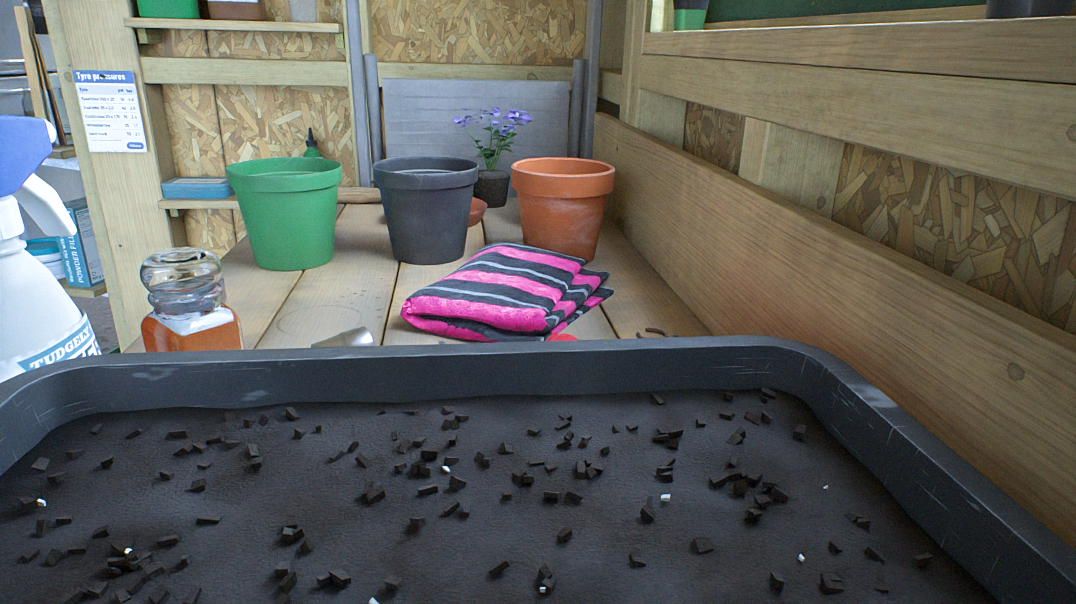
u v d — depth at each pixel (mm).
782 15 695
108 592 217
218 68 1287
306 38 1354
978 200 436
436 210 795
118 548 232
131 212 1353
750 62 600
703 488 277
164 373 318
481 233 973
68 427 307
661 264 803
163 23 1209
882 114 415
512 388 342
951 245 461
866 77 430
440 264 834
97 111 1266
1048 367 279
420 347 341
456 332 620
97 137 1282
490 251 760
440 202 792
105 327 2685
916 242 496
